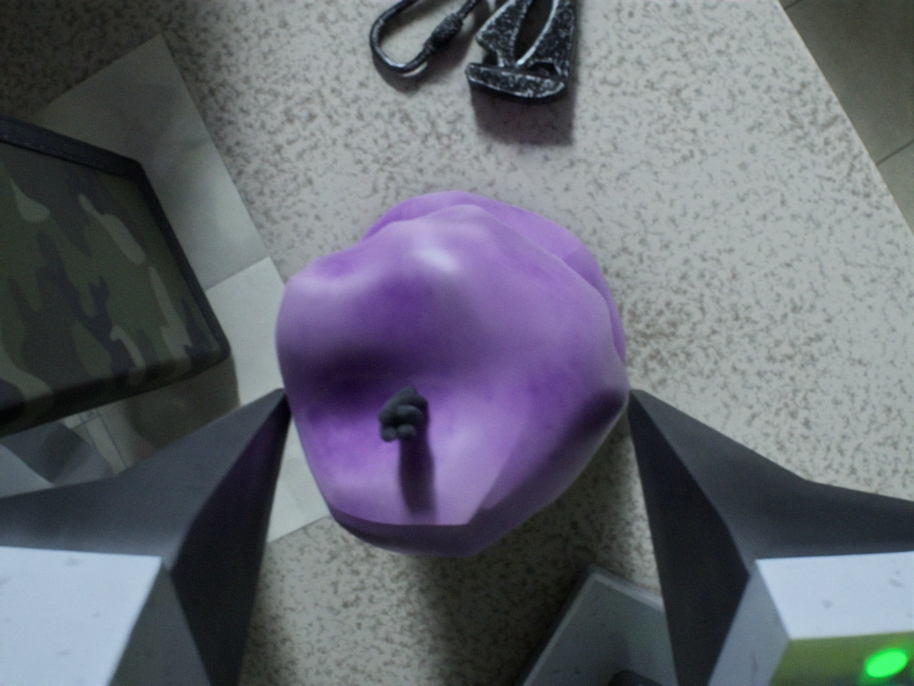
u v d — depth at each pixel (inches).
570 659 8.83
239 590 4.07
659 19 8.59
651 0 8.57
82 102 9.00
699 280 8.83
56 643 2.57
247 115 8.92
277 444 5.02
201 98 8.93
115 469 9.38
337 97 8.85
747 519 3.37
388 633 9.39
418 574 9.30
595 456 9.03
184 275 8.73
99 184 7.58
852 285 8.74
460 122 8.81
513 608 9.28
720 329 8.86
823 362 8.83
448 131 8.83
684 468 4.02
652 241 8.82
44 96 9.03
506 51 8.41
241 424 4.61
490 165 8.84
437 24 8.72
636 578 9.17
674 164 8.73
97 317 6.32
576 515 9.14
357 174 8.92
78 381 5.55
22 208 5.88
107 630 2.64
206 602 3.51
